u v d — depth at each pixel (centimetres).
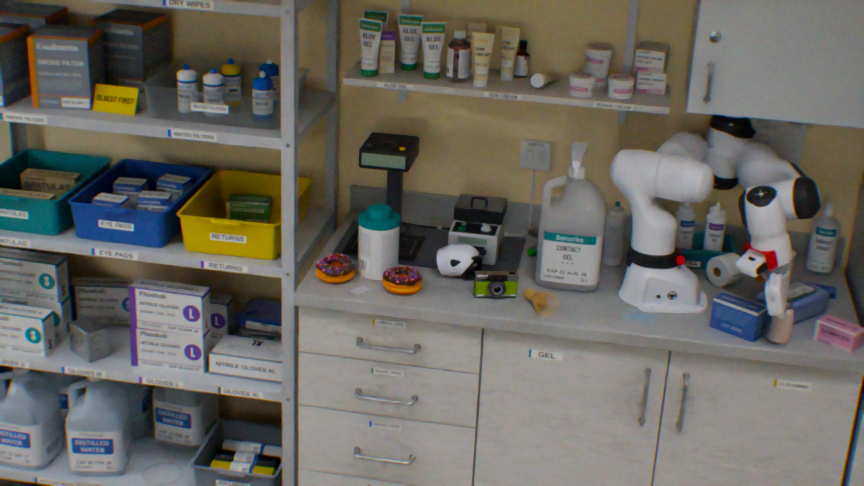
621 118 345.0
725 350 299.7
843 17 300.5
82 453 366.1
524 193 359.9
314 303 314.8
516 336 311.1
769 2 302.2
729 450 312.6
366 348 315.6
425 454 329.0
